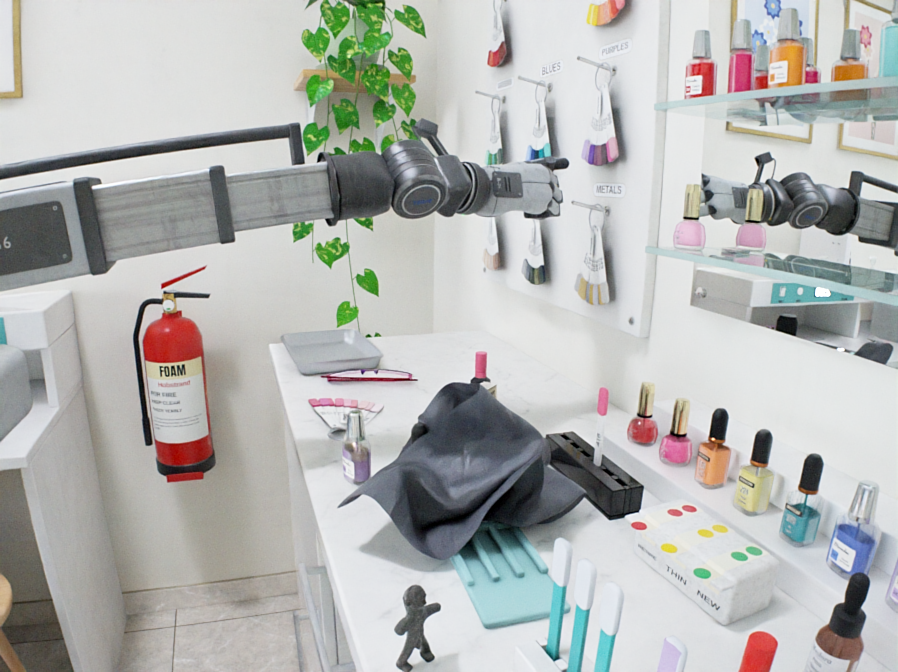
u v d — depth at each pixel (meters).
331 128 1.538
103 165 1.379
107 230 0.570
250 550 1.763
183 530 1.679
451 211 0.743
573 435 0.727
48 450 1.152
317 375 1.052
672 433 0.651
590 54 0.880
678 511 0.527
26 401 0.723
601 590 0.493
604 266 0.865
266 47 1.432
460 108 1.448
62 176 1.352
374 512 0.614
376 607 0.470
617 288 0.877
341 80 1.343
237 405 1.643
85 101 1.326
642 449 0.698
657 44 0.735
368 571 0.516
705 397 0.744
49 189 0.532
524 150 1.115
